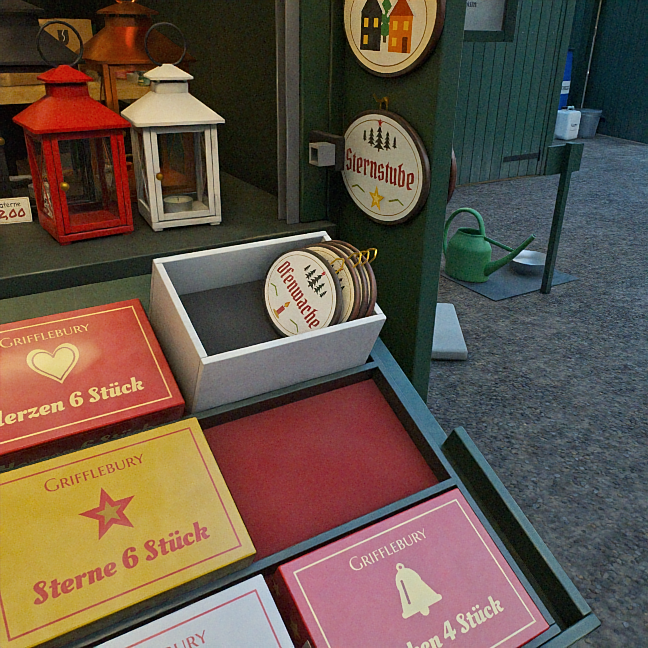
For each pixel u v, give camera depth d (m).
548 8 4.280
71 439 0.522
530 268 2.859
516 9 1.760
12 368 0.544
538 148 4.726
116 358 0.577
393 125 0.731
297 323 0.628
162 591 0.457
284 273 0.652
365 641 0.468
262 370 0.588
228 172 1.178
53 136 0.707
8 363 0.546
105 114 0.735
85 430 0.524
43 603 0.433
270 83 0.973
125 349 0.585
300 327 0.624
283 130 0.825
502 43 4.186
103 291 0.694
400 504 0.577
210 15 1.103
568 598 0.561
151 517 0.489
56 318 0.589
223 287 0.668
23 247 0.749
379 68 0.731
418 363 0.812
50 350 0.565
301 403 0.649
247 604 0.465
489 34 1.790
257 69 0.999
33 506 0.473
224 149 1.171
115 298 0.692
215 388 0.572
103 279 0.718
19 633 0.418
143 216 0.854
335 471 0.607
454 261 2.818
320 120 0.813
